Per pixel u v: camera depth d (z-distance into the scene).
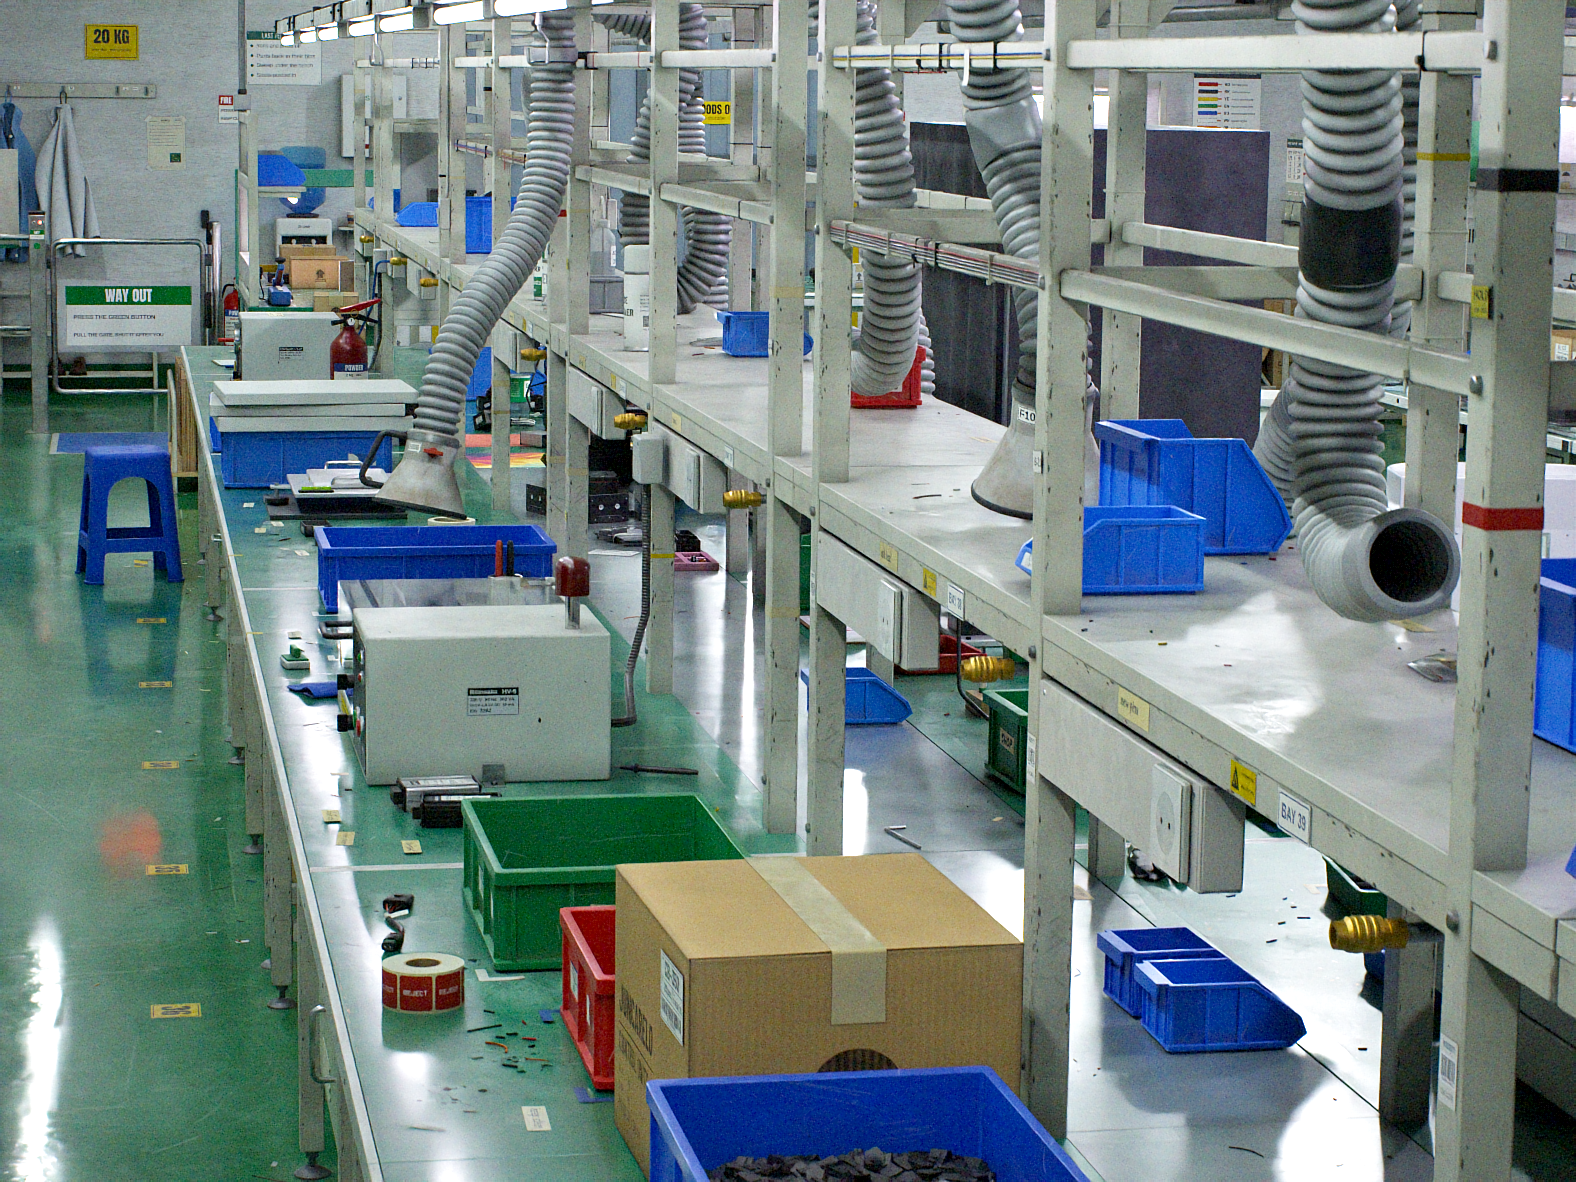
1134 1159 3.227
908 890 3.180
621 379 5.880
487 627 4.925
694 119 8.022
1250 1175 3.184
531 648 4.869
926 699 5.597
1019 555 3.408
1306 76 2.818
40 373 16.948
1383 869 2.346
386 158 11.183
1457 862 2.207
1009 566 3.522
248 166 14.490
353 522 7.686
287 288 14.883
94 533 12.025
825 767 4.280
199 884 7.642
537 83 6.301
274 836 6.589
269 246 19.456
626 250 6.158
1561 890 2.135
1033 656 3.226
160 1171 5.648
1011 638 3.325
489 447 9.264
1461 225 3.227
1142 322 7.689
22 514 13.900
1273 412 3.963
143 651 10.680
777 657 4.557
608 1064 3.413
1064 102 3.136
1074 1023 3.691
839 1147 2.900
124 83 19.167
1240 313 2.654
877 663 5.676
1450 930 2.220
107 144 19.199
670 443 5.355
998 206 3.959
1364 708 2.750
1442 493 3.264
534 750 4.892
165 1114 5.957
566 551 6.634
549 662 4.877
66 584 12.038
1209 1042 3.584
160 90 19.211
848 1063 2.970
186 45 19.201
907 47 3.758
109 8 19.091
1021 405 3.876
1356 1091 3.451
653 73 5.469
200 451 12.498
